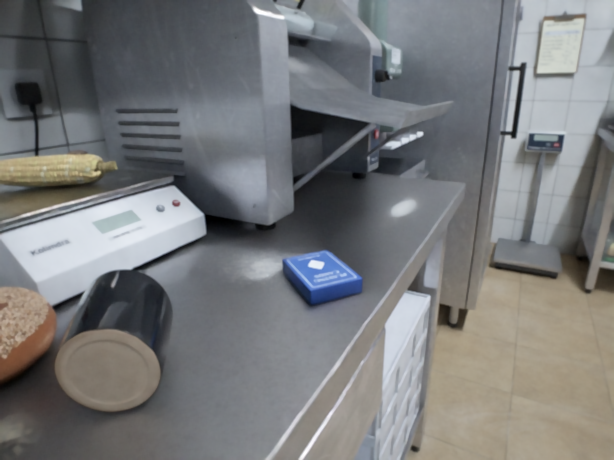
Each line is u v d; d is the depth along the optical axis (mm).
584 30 2176
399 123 536
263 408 287
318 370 326
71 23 741
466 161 1554
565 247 2578
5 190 560
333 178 1018
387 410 760
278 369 328
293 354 346
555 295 2083
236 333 379
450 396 1426
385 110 672
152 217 552
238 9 521
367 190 891
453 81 1486
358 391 395
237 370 328
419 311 929
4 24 644
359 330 378
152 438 263
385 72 892
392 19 1526
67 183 565
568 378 1486
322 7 894
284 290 458
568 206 2496
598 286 2158
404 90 1589
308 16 791
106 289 293
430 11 1450
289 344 360
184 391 305
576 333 1756
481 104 1462
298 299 437
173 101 633
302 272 458
